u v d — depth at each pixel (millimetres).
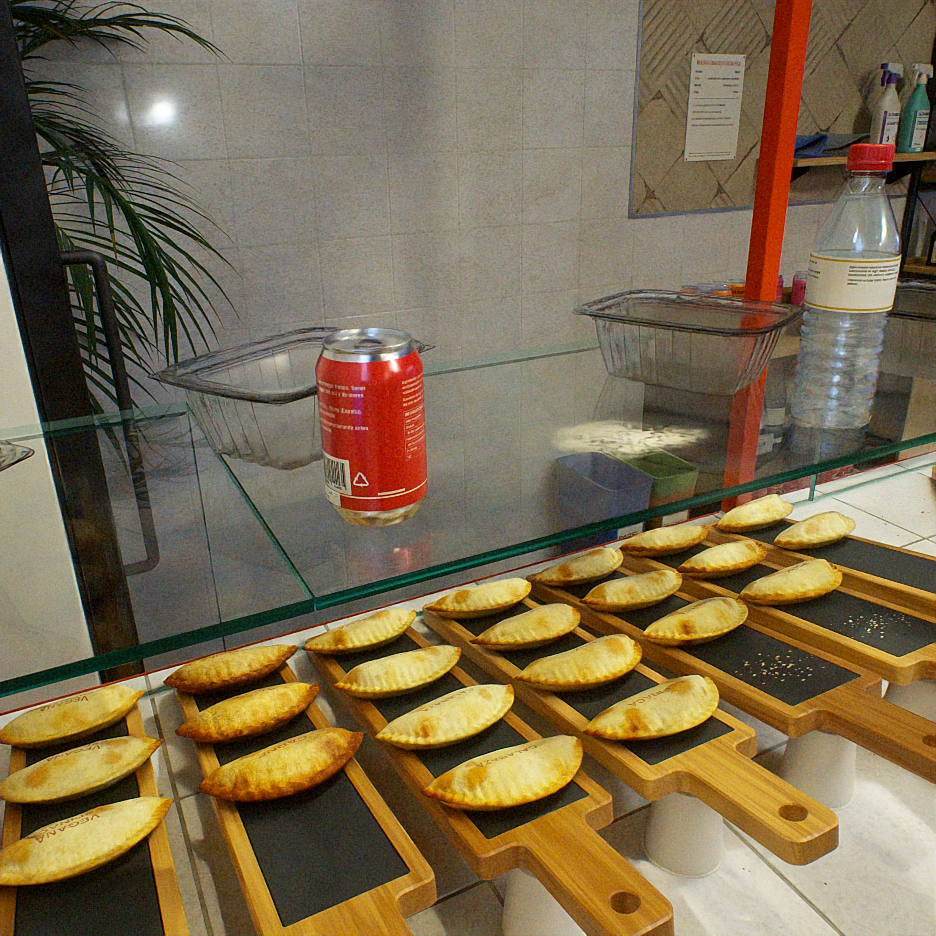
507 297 2383
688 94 2440
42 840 549
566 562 978
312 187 2025
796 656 749
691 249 2639
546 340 2496
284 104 1932
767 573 946
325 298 2133
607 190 2420
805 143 2585
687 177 2538
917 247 3144
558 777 581
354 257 2133
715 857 634
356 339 503
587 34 2227
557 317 2486
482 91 2144
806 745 685
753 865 640
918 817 681
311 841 567
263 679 817
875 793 706
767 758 747
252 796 596
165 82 1804
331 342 501
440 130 2127
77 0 1683
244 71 1870
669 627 785
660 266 2603
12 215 861
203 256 1960
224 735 683
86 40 1713
